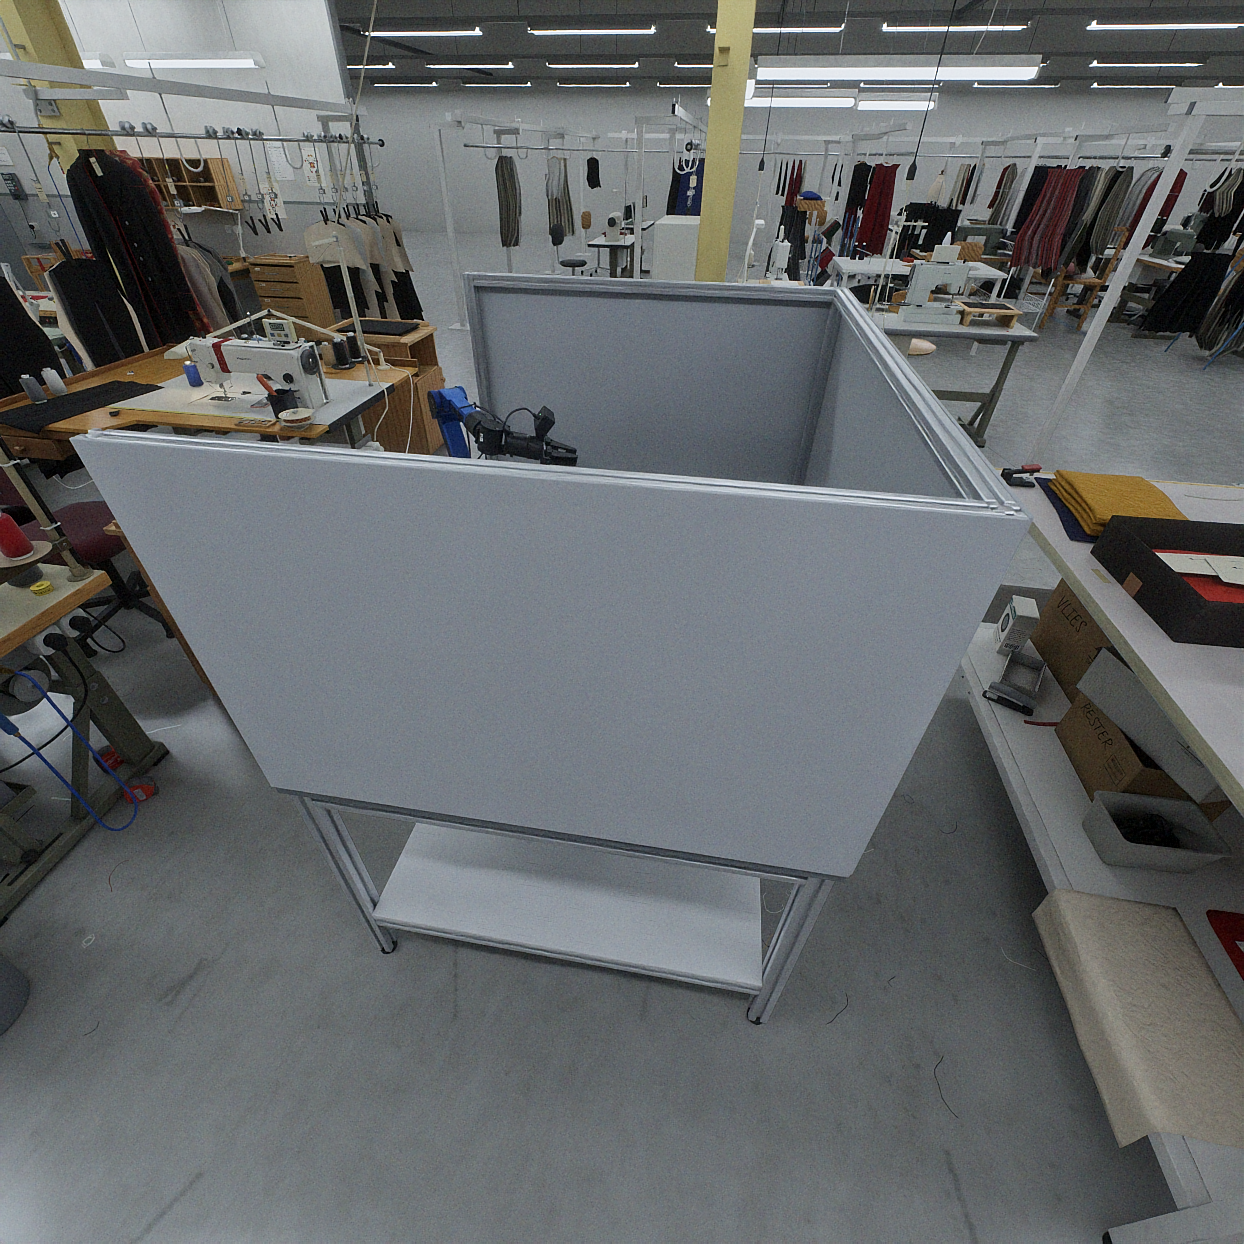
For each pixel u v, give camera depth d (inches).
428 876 59.96
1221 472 163.75
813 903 42.78
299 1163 49.74
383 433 159.29
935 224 284.63
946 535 23.17
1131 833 58.66
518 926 56.20
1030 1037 57.58
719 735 32.38
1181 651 48.62
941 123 510.29
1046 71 481.02
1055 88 486.03
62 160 136.61
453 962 62.22
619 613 28.25
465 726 35.54
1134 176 510.30
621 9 500.43
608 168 568.69
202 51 214.07
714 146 112.38
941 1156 50.62
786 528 24.10
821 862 38.22
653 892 58.96
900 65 127.97
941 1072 55.28
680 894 58.84
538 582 27.90
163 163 231.92
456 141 575.80
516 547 26.87
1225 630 48.15
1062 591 80.39
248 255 244.66
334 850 49.82
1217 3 444.75
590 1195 48.44
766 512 23.81
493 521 26.20
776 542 24.56
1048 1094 54.08
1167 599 50.50
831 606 26.06
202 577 31.37
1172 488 72.99
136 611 108.48
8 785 69.08
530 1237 46.52
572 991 60.22
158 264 125.69
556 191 355.96
